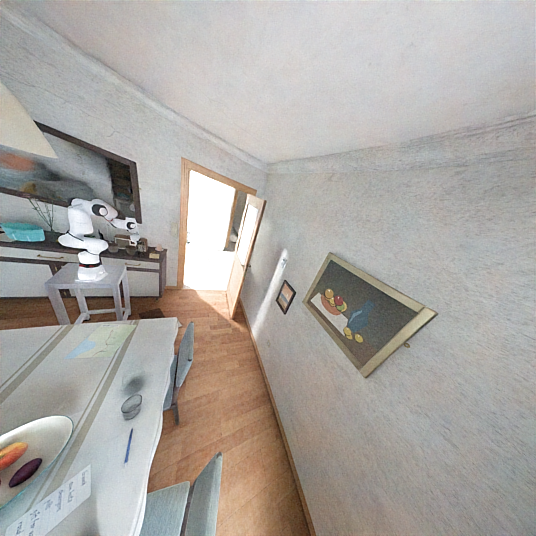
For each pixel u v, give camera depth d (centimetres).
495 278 60.1
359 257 102.7
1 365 93.6
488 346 60.4
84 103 160.5
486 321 60.9
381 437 86.6
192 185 438.2
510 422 57.3
